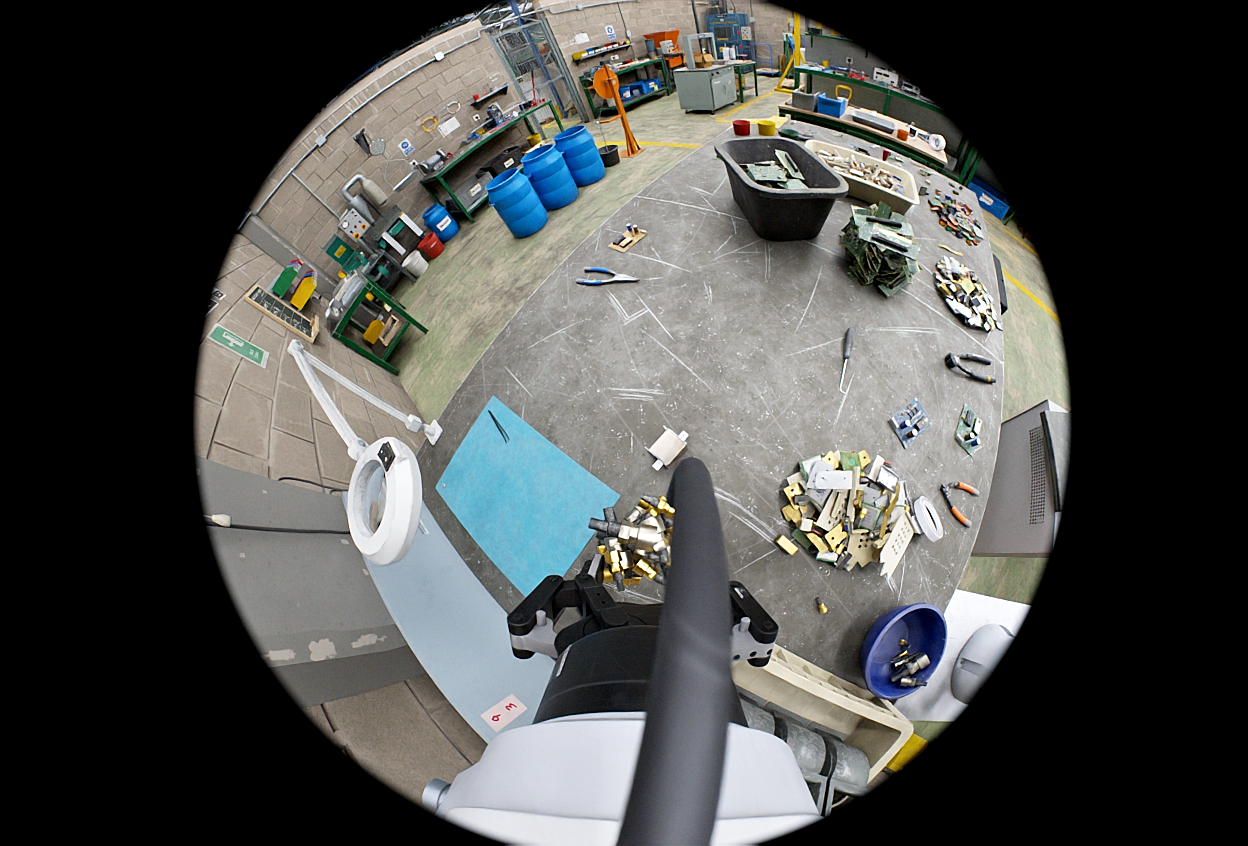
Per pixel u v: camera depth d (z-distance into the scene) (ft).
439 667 0.970
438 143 7.570
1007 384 3.076
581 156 7.185
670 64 10.179
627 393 1.943
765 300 1.917
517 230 7.621
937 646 0.755
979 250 1.485
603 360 2.075
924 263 1.651
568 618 1.555
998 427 1.113
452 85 5.933
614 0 5.921
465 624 1.341
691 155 2.883
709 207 2.400
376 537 0.867
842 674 1.034
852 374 1.593
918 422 1.333
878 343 1.597
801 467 1.480
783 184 1.743
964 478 1.145
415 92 5.124
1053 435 1.068
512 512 1.867
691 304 2.052
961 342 1.379
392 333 6.887
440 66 4.891
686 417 1.792
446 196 9.607
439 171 7.258
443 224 9.158
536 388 2.147
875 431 1.448
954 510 1.097
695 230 2.319
